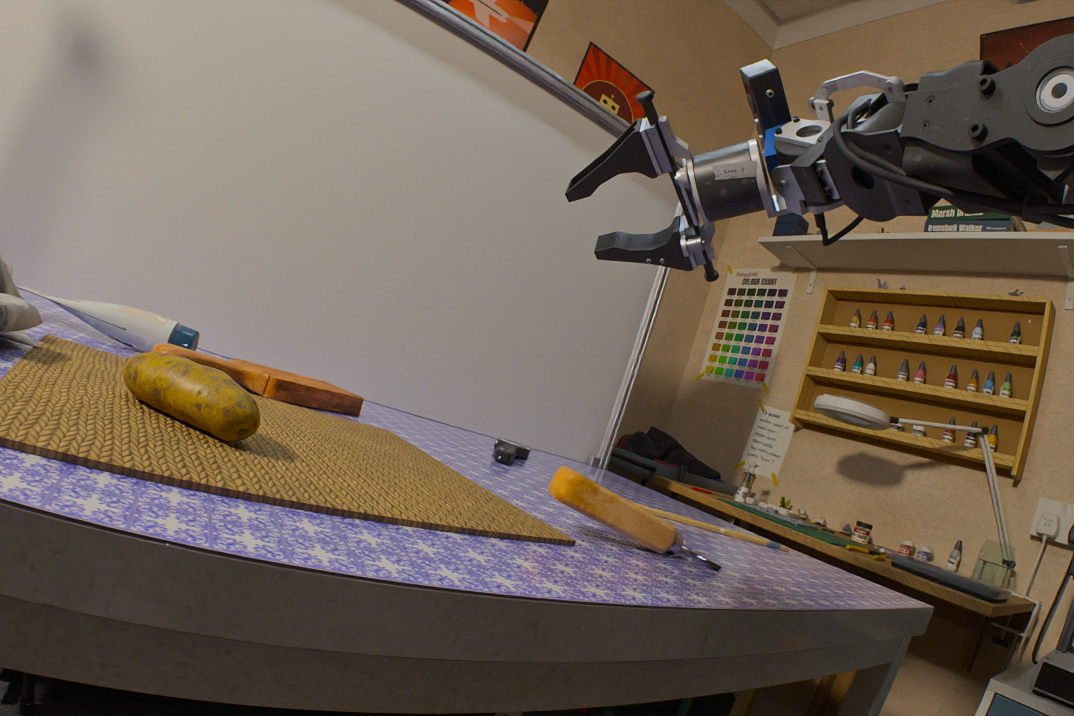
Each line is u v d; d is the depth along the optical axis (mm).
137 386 295
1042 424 1065
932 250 1289
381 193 814
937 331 1297
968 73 234
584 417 1057
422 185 845
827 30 1912
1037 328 1120
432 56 821
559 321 1002
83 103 589
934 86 256
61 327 454
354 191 794
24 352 312
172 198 669
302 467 314
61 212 597
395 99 803
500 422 968
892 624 480
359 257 811
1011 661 961
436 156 849
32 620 152
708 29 1945
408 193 835
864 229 1611
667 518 655
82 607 153
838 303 1619
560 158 961
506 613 240
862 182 332
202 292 706
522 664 261
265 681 198
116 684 168
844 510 1424
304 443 379
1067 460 997
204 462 251
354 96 772
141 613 164
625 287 1068
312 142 752
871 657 491
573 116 963
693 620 308
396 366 862
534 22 1585
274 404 489
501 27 1535
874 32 1731
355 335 824
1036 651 926
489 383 948
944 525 1192
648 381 1987
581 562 335
